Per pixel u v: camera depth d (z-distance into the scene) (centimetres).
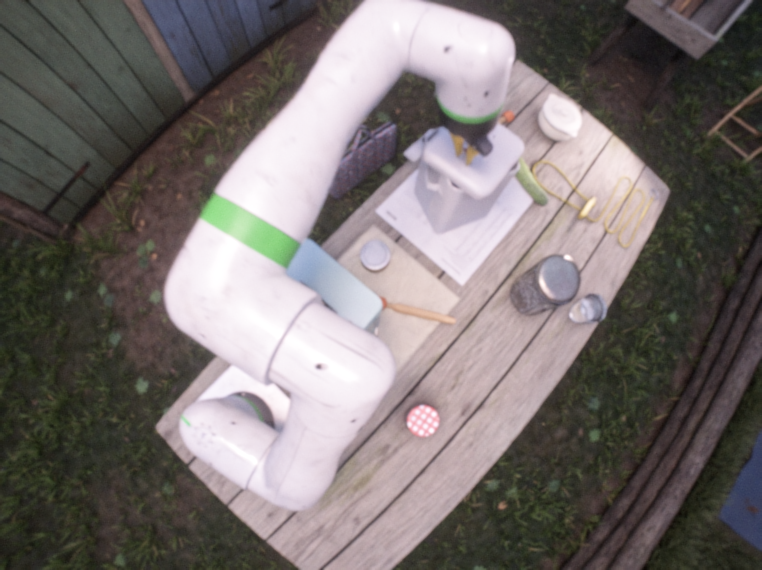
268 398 92.7
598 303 93.7
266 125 194.1
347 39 44.3
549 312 99.9
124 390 162.7
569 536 150.8
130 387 163.2
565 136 106.5
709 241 185.9
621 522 137.0
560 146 111.5
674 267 181.5
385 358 41.7
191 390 93.7
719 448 127.4
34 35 104.8
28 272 170.0
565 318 99.6
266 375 41.7
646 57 217.0
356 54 44.0
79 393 161.1
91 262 171.9
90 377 163.2
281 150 42.4
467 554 149.7
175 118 194.7
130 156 180.2
